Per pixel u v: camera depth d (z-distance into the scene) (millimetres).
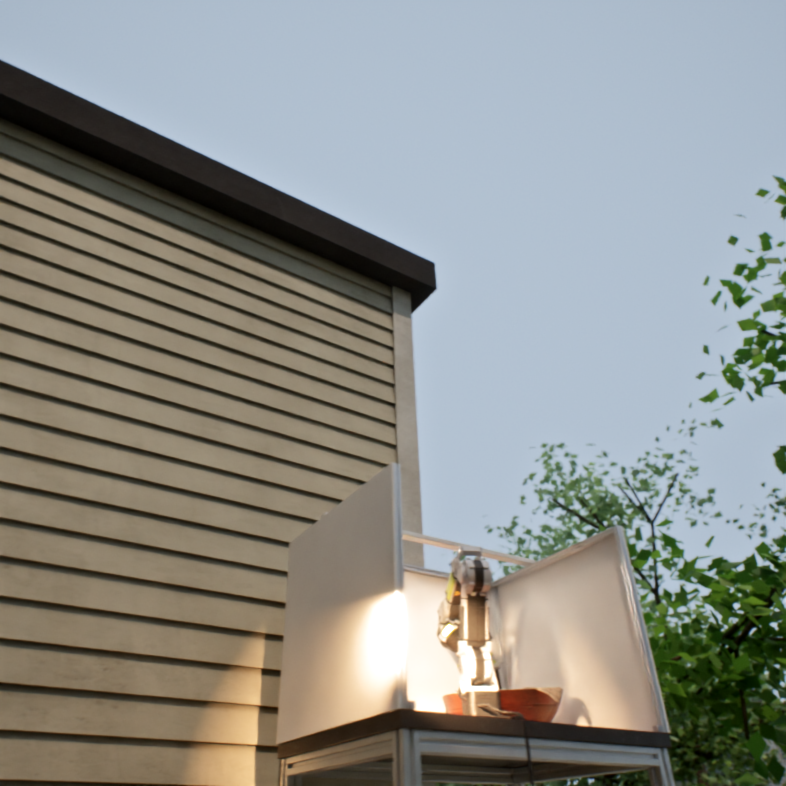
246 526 2321
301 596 1999
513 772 2145
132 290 2545
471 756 1491
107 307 2461
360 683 1574
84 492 2077
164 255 2718
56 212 2536
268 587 2256
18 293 2288
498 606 2501
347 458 2724
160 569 2089
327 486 2594
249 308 2826
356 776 1882
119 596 1986
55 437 2119
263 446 2523
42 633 1829
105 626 1927
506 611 2465
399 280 3397
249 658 2102
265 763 1979
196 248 2831
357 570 1745
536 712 1902
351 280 3280
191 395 2465
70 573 1949
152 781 1797
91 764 1745
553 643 2226
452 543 2243
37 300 2313
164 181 2877
